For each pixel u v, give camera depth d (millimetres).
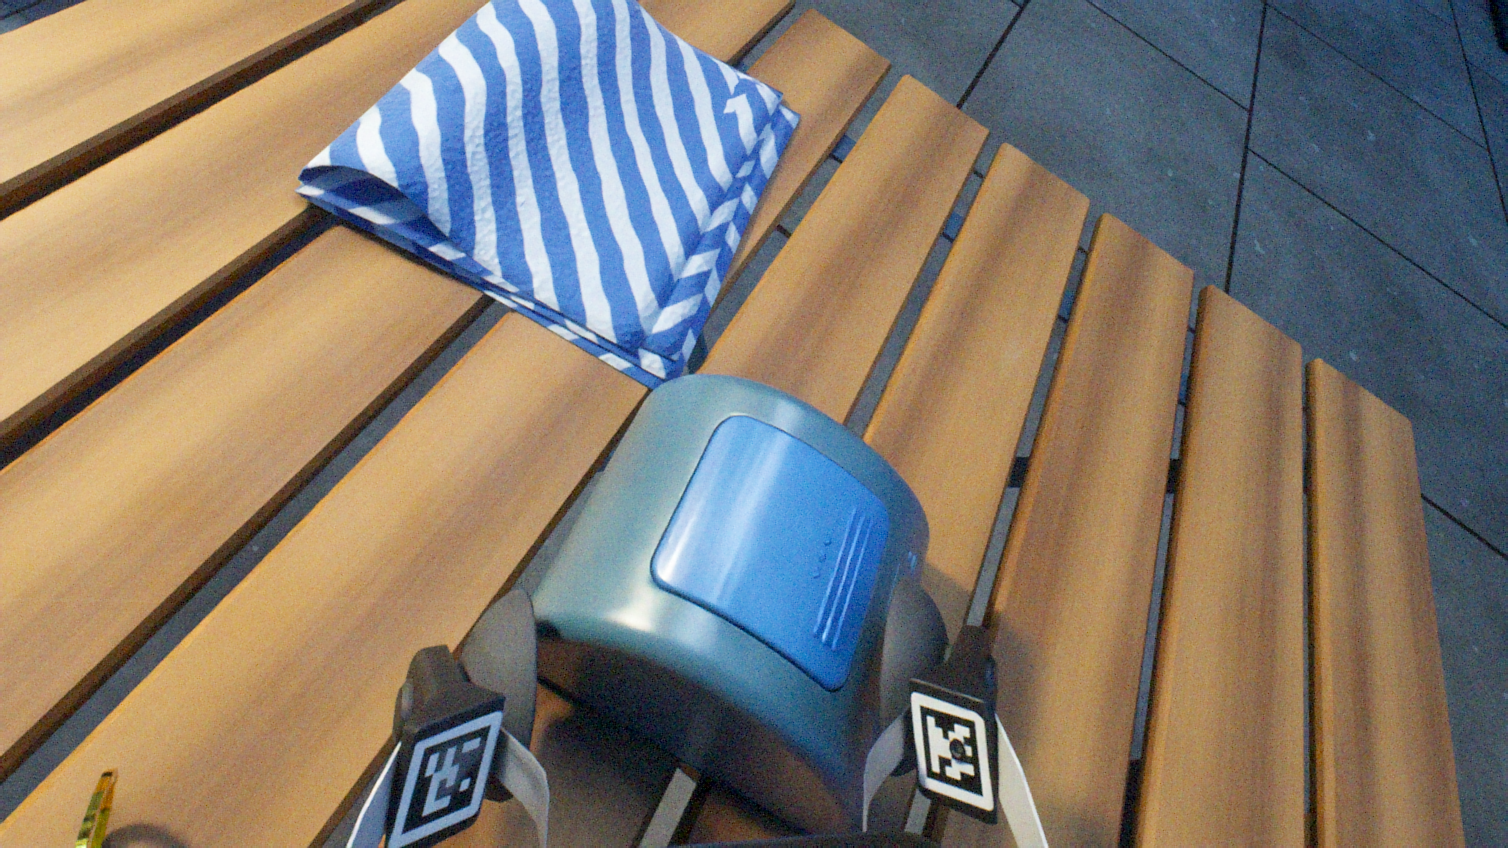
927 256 386
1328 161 2013
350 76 331
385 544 236
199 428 237
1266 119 2033
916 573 256
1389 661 337
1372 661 334
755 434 240
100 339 242
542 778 160
